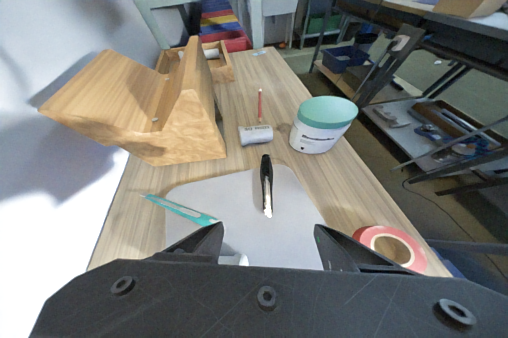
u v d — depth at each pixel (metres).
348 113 0.194
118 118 0.175
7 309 0.135
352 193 0.219
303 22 2.480
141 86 0.225
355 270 0.059
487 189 0.815
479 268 0.786
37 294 0.153
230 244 0.192
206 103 0.174
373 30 1.695
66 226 0.188
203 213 0.218
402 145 1.080
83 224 0.206
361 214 0.202
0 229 0.140
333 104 0.207
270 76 0.440
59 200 0.187
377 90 1.177
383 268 0.067
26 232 0.155
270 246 0.186
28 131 0.173
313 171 0.246
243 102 0.377
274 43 2.880
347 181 0.231
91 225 0.215
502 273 0.763
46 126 0.190
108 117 0.168
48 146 0.188
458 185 1.039
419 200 1.007
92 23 0.293
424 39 2.057
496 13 0.668
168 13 0.769
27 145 0.170
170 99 0.199
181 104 0.148
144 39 0.476
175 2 0.466
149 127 0.188
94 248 0.212
